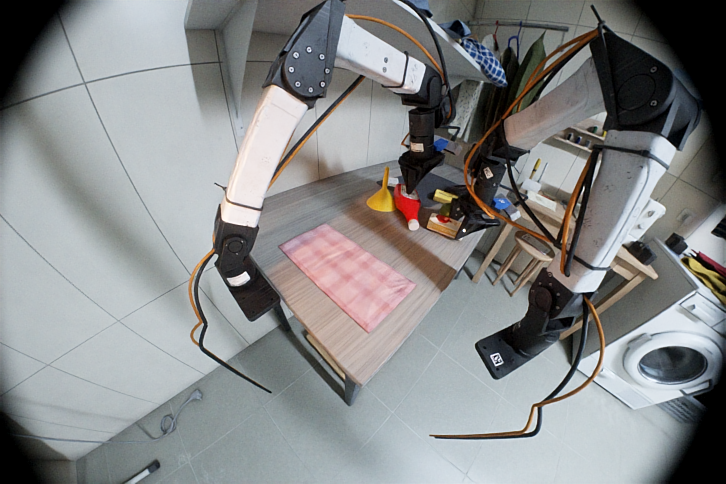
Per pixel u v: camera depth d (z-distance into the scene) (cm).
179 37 24.1
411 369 94.6
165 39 22.6
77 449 36.7
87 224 28.6
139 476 42.2
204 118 38.5
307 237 47.7
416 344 105.3
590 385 74.9
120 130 26.3
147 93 26.5
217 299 70.6
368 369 26.0
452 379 89.6
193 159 42.1
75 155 21.5
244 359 93.8
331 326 30.9
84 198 26.2
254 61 38.0
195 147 40.8
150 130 31.0
